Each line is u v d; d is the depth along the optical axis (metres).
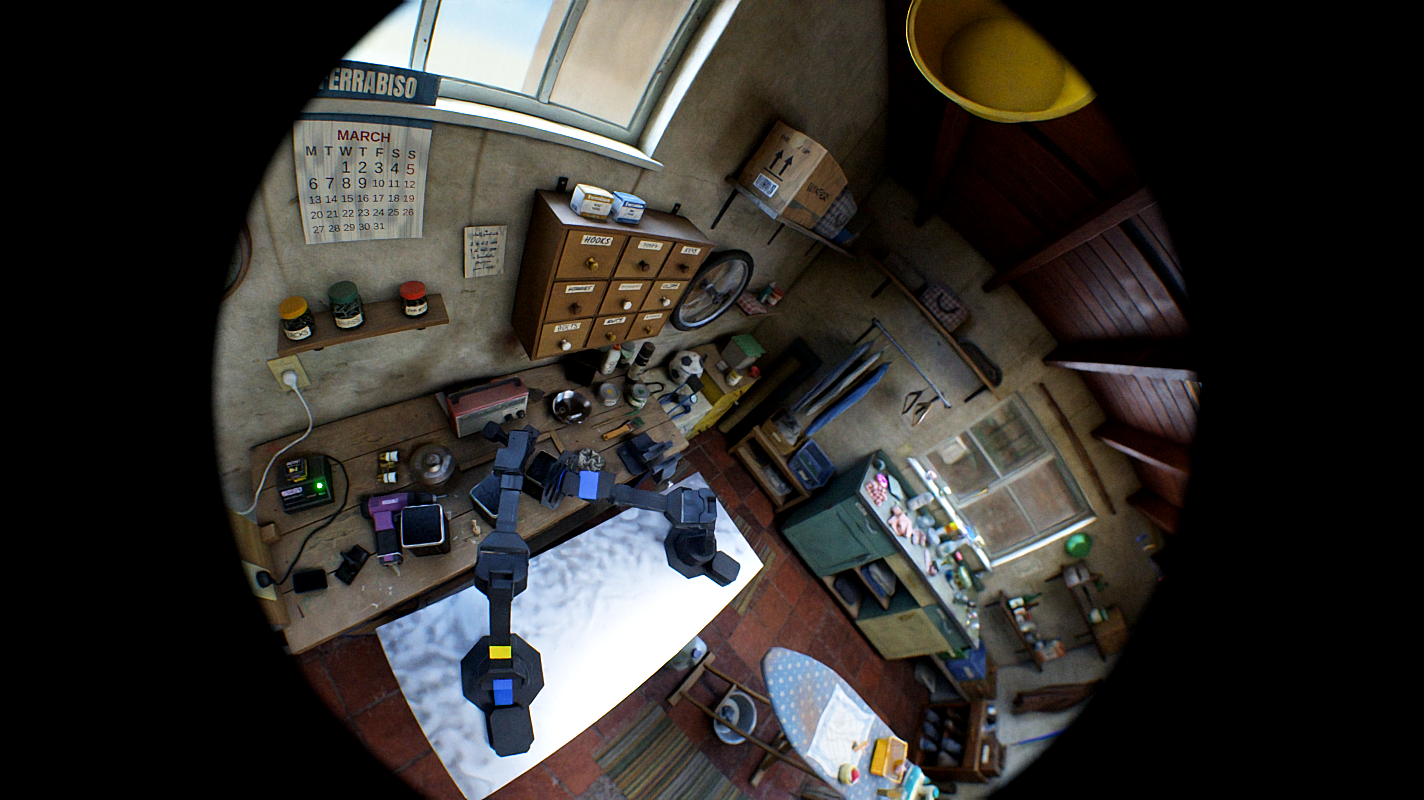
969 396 1.743
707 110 0.713
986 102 0.351
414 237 0.500
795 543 2.275
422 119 0.344
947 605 1.571
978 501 3.042
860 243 1.937
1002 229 1.131
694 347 2.070
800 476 2.329
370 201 0.379
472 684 0.492
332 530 0.494
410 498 0.630
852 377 1.739
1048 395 1.375
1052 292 1.089
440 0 0.243
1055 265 0.947
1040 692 1.228
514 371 1.113
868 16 0.607
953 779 1.159
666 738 1.140
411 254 0.531
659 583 0.921
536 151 0.553
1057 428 1.399
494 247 0.666
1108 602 1.179
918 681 2.060
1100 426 1.201
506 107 0.487
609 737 1.040
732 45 0.564
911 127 1.098
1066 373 1.311
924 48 0.331
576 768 0.879
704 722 1.274
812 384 2.464
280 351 0.343
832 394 1.843
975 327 1.624
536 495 0.858
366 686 0.659
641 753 1.042
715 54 0.569
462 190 0.511
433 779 0.568
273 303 0.338
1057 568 1.464
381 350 0.633
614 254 0.760
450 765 0.347
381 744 0.547
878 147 1.360
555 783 0.793
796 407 2.044
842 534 2.002
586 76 2.077
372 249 0.453
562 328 0.857
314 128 0.221
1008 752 1.080
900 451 2.130
